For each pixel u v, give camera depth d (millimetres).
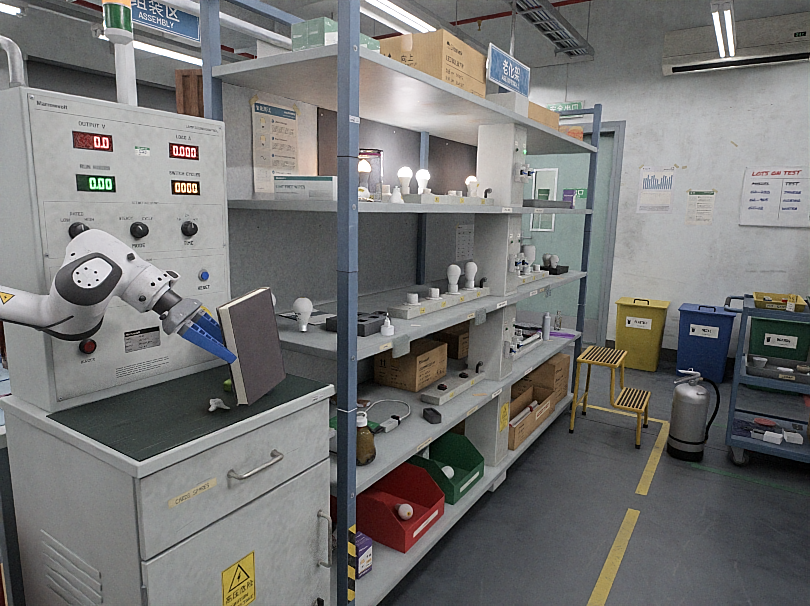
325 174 2042
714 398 3929
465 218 3096
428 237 2763
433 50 1861
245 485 1148
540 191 3285
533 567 2027
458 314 1966
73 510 1091
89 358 1180
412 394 2262
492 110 1982
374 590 1705
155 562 979
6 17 4814
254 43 3866
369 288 2376
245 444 1134
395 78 1521
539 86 5192
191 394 1254
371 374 2466
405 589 1895
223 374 1405
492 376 2477
